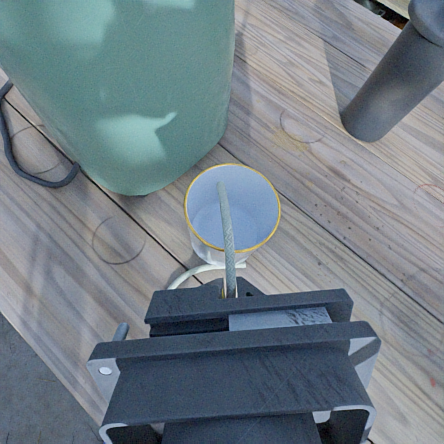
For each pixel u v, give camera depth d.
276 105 0.361
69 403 0.914
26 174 0.276
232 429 0.068
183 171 0.279
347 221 0.306
